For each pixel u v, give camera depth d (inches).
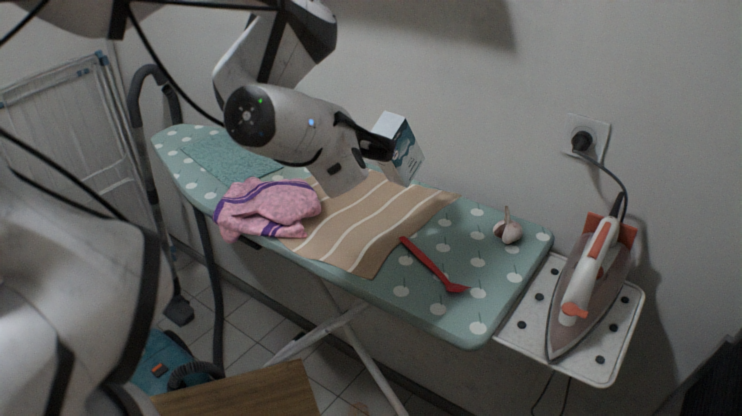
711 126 29.27
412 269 35.38
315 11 22.24
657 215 34.58
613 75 32.00
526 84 36.39
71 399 12.56
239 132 21.47
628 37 30.14
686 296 35.83
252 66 22.88
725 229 31.59
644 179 34.02
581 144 33.82
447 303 32.54
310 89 50.70
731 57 26.51
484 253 36.67
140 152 65.18
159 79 63.52
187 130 55.20
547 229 38.92
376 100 46.11
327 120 24.41
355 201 42.62
